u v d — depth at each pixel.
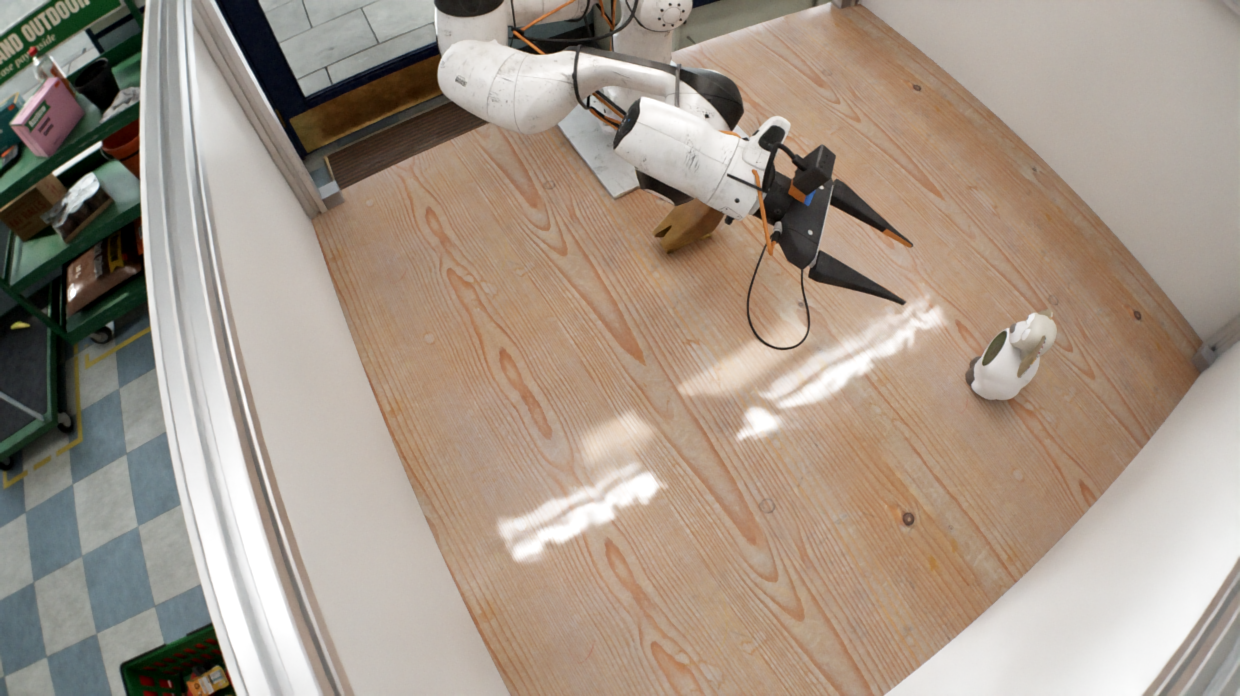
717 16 2.222
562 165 1.257
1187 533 0.477
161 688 1.353
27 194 1.671
